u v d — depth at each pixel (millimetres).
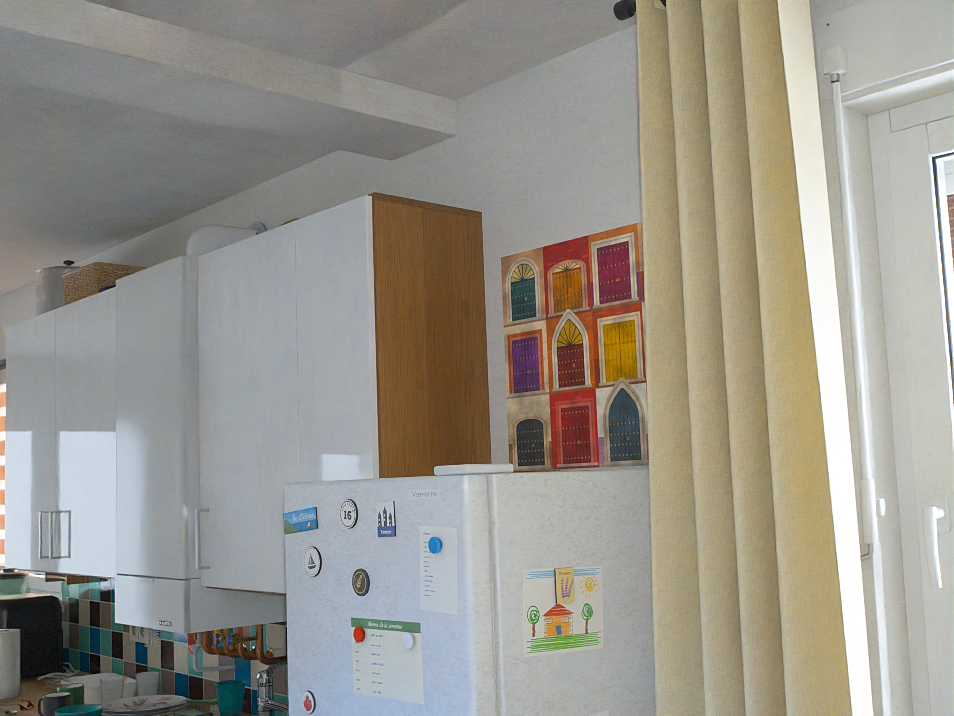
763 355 1918
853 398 1964
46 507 3794
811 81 1894
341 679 2018
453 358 2608
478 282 2689
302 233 2677
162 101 2474
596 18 2347
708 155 1996
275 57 2453
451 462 2569
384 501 1943
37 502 3857
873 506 1890
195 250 3327
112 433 3423
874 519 1888
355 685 1985
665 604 1968
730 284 1881
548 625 1885
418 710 1852
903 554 1989
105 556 3421
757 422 1880
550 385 2495
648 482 2106
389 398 2466
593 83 2467
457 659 1786
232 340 2901
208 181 3462
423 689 1845
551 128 2559
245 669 3431
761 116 1860
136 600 3182
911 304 1989
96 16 2173
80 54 2190
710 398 1927
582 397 2421
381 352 2465
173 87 2392
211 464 2953
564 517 1941
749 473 1853
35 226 3938
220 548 2897
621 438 2334
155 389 3152
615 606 2006
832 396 1787
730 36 1955
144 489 3175
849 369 1973
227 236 3384
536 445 2519
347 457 2495
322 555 2081
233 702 3319
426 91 2747
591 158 2461
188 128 2952
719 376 1946
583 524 1972
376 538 1960
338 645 2030
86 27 2156
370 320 2464
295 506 2157
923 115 2000
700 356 1927
